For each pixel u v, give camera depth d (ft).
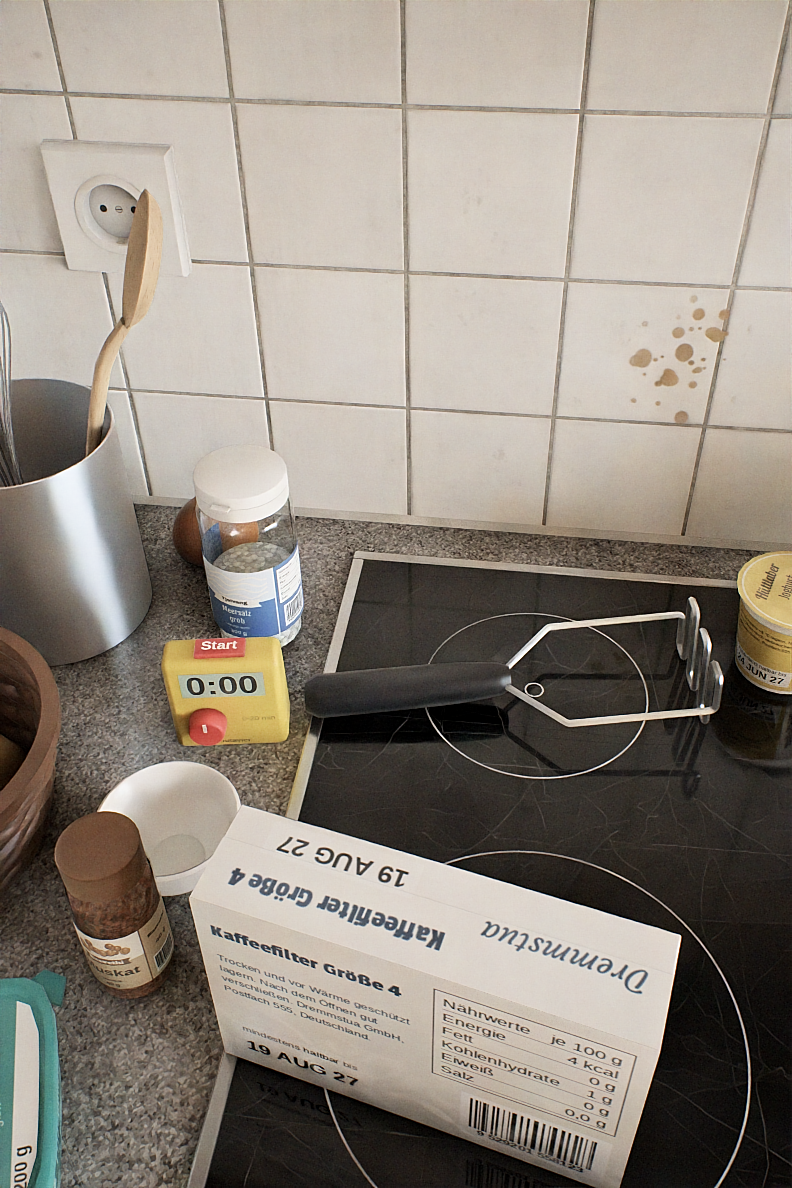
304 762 2.259
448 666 2.325
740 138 2.132
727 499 2.681
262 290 2.486
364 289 2.449
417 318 2.477
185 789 2.135
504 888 1.525
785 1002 1.874
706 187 2.201
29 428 2.545
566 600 2.605
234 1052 1.803
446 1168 1.690
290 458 2.785
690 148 2.156
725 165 2.168
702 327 2.396
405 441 2.703
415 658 2.475
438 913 1.496
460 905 1.506
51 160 2.318
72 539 2.303
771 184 2.180
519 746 2.285
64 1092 1.803
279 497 2.268
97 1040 1.864
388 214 2.328
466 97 2.152
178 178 2.342
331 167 2.279
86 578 2.380
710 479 2.650
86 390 2.438
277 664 2.177
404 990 1.477
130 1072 1.823
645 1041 1.366
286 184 2.317
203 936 1.577
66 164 2.319
